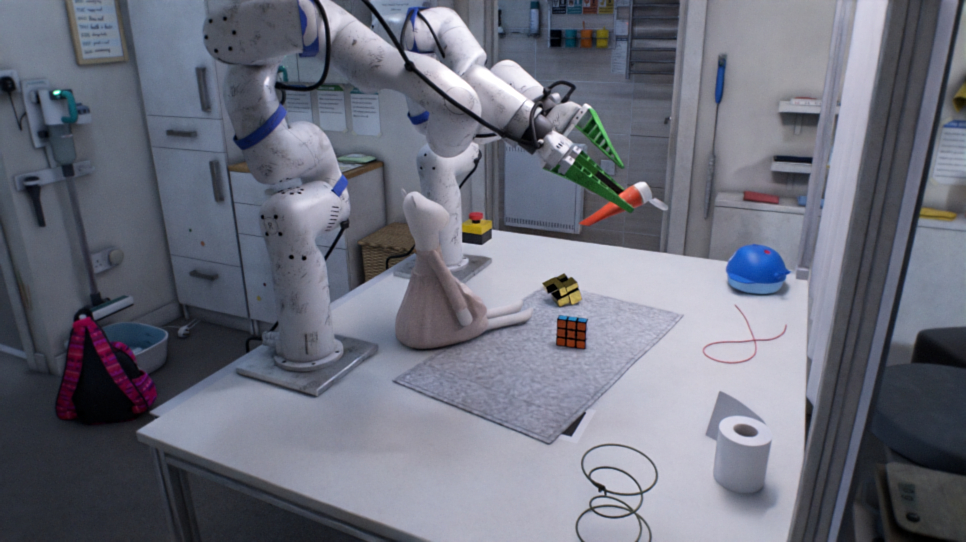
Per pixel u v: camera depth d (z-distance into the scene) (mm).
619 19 3830
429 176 1534
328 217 1137
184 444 981
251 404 1084
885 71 446
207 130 2930
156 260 3293
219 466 941
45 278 2773
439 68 951
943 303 2122
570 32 3875
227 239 3094
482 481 899
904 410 1199
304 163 1116
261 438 995
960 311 2109
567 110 1124
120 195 3057
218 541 1956
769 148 2324
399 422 1033
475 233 1829
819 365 1043
